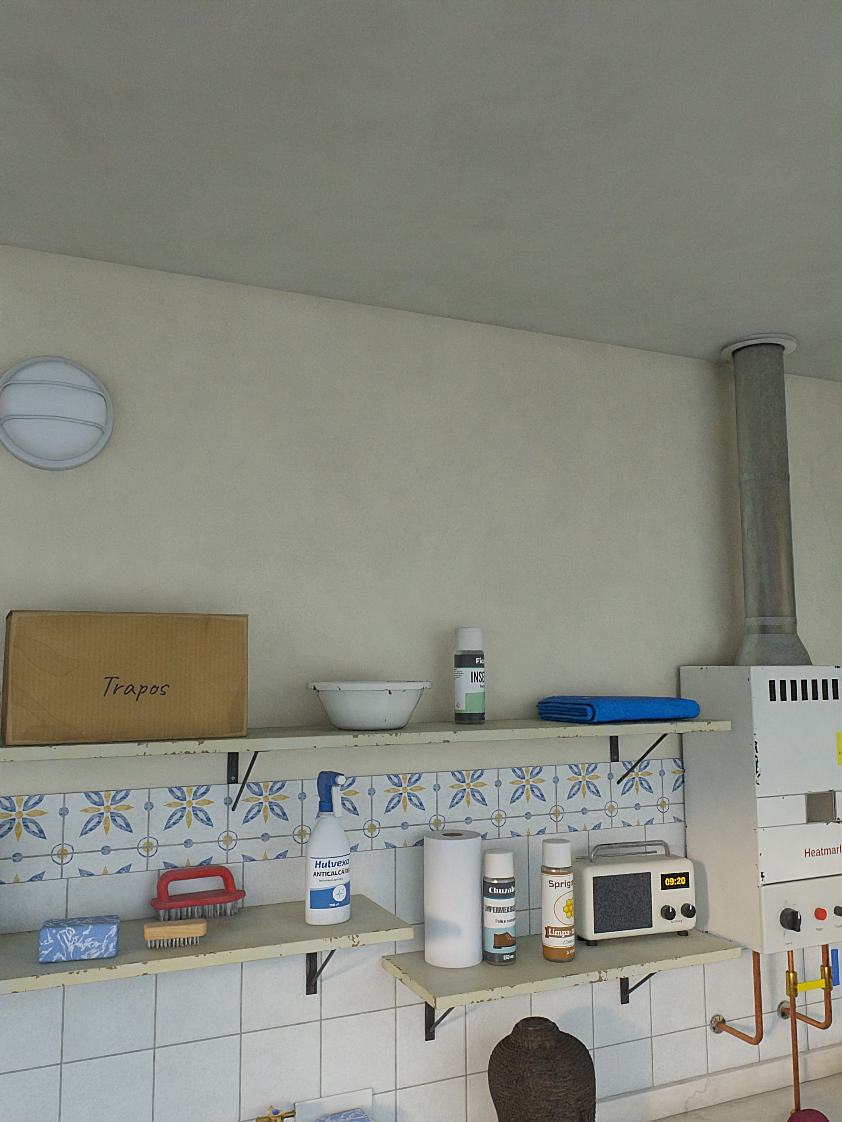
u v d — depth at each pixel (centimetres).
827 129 129.6
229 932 151.2
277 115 125.6
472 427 198.5
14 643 135.6
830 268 175.1
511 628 197.4
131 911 159.7
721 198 148.6
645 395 218.6
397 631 186.6
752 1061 210.1
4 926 151.6
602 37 110.4
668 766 208.7
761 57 114.2
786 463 210.4
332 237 161.3
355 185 143.9
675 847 207.5
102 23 107.5
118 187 144.1
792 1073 211.8
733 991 210.0
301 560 179.9
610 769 202.3
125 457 168.2
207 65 115.1
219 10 105.5
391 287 182.6
